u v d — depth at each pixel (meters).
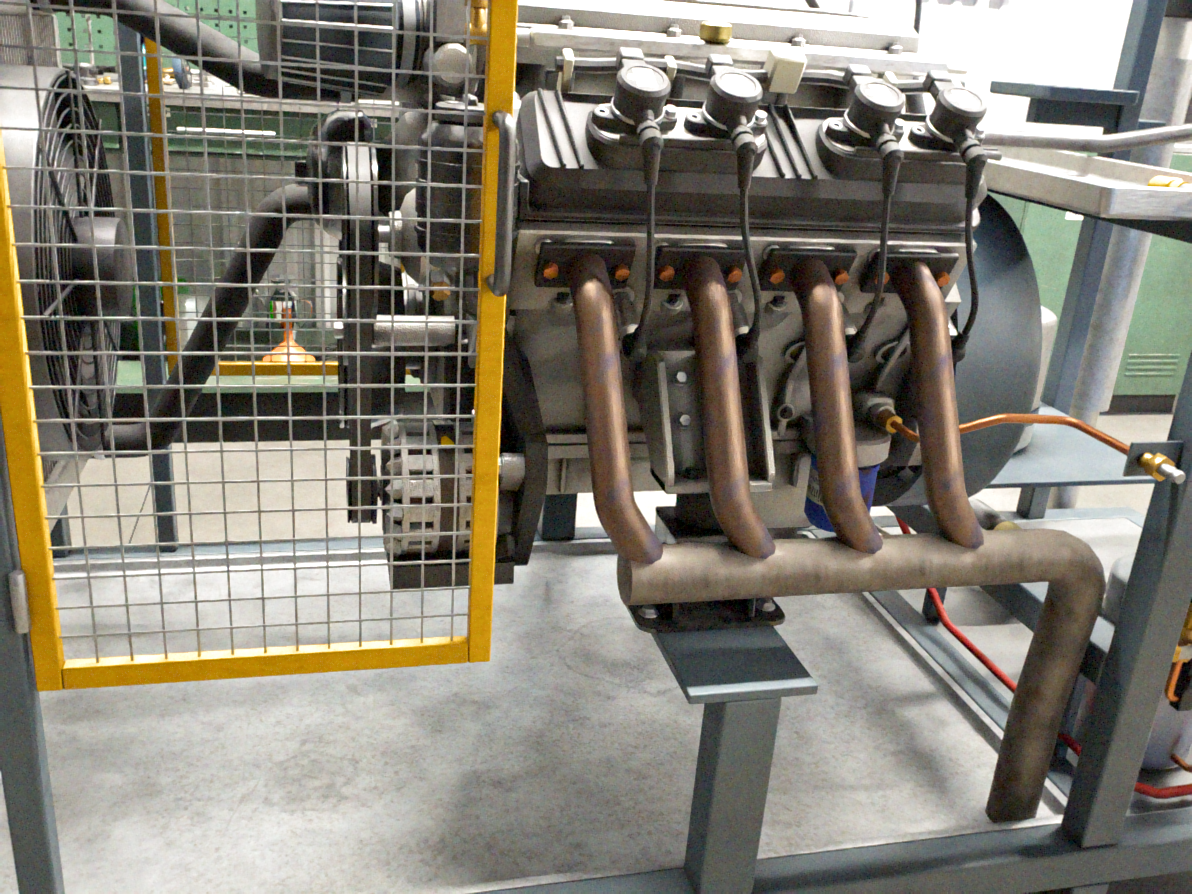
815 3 1.319
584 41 1.018
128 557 1.693
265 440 2.931
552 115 0.962
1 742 0.865
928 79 1.036
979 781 1.342
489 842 1.180
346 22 1.045
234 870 1.115
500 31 0.763
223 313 1.360
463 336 1.144
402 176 1.142
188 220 3.199
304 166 1.162
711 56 0.979
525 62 1.085
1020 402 1.247
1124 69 1.813
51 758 1.260
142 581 1.663
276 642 1.527
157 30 0.720
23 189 0.961
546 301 1.043
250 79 1.179
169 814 1.186
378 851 1.155
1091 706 1.367
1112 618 1.328
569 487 1.255
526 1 1.070
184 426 0.819
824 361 1.010
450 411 1.154
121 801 1.200
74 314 1.135
